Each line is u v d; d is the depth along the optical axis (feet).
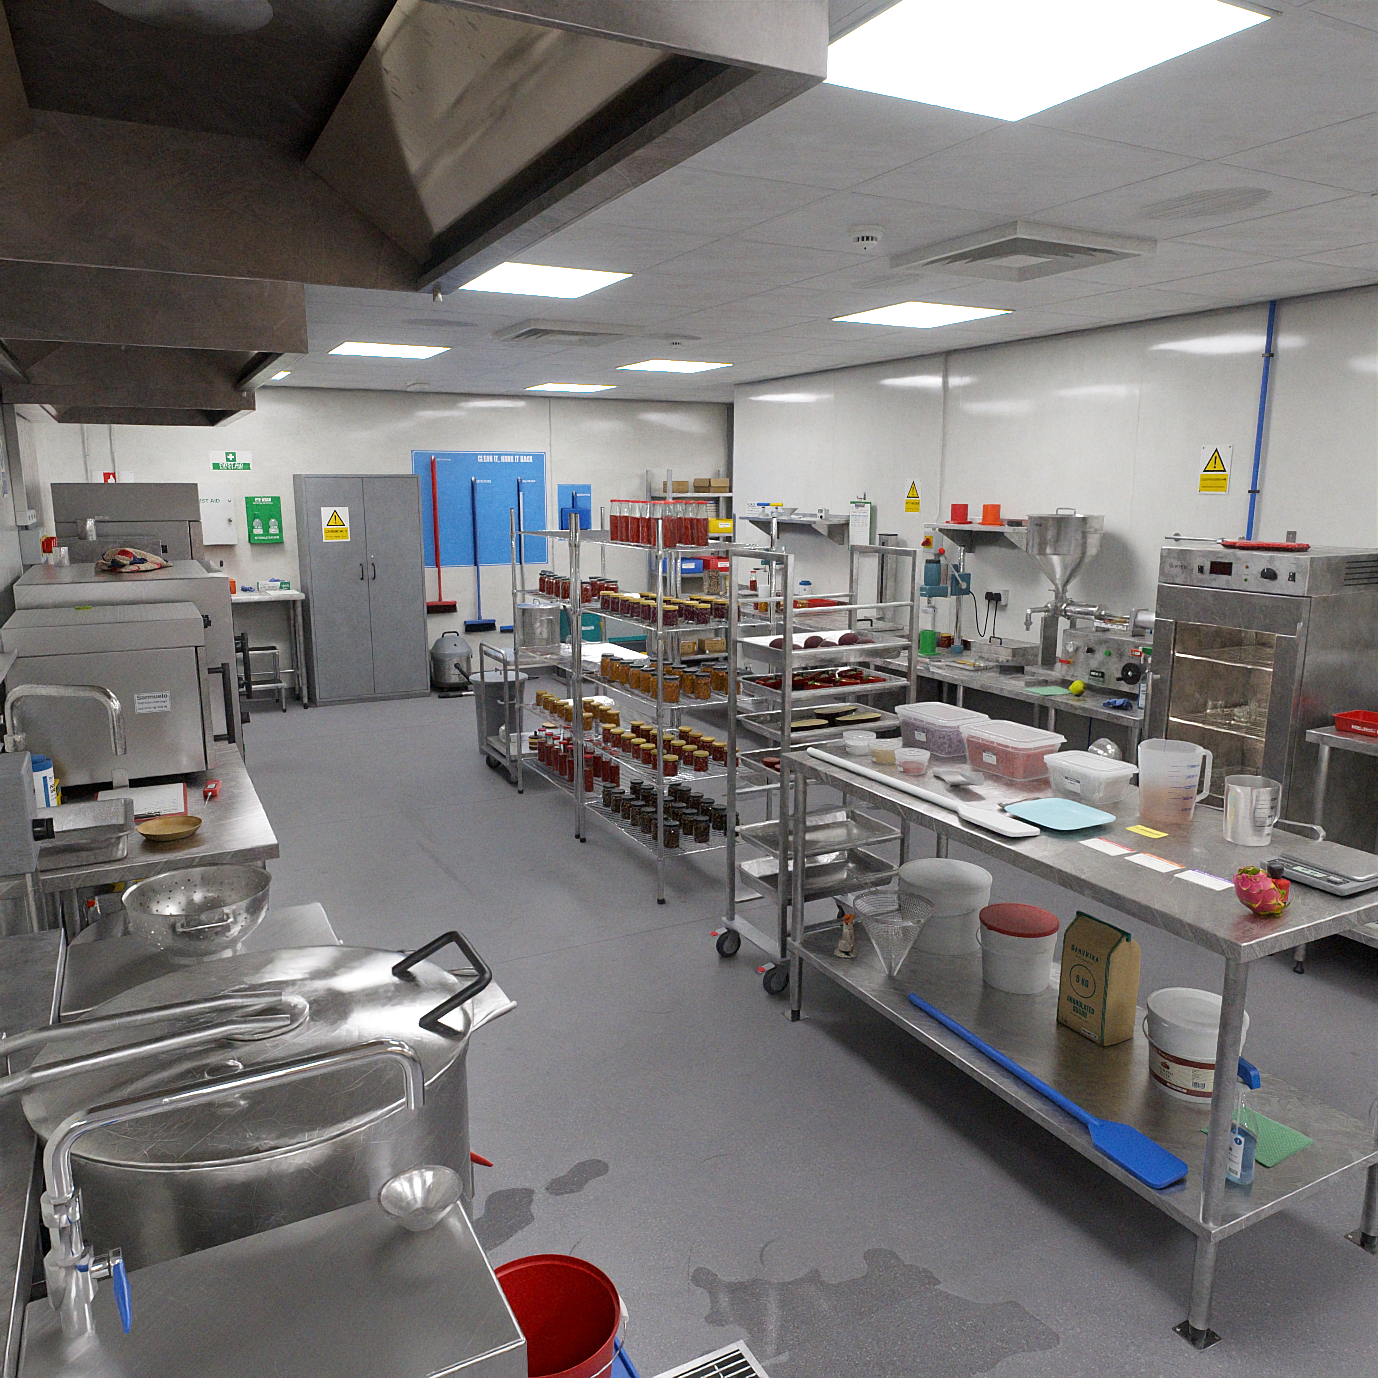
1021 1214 8.468
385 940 13.510
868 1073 10.482
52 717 9.430
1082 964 9.384
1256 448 14.496
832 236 10.484
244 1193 4.055
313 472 27.848
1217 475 15.145
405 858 16.442
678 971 12.659
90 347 13.052
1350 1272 7.849
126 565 12.138
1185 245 10.882
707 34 2.891
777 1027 11.363
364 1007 4.975
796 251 11.171
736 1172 8.982
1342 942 13.459
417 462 29.030
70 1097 4.325
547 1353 6.309
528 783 20.514
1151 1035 8.669
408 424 28.755
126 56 4.838
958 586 18.921
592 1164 9.086
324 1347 3.362
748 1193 8.717
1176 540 15.831
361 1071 4.488
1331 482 13.738
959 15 5.454
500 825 18.016
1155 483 16.078
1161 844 8.306
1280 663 12.293
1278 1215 8.458
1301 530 14.145
